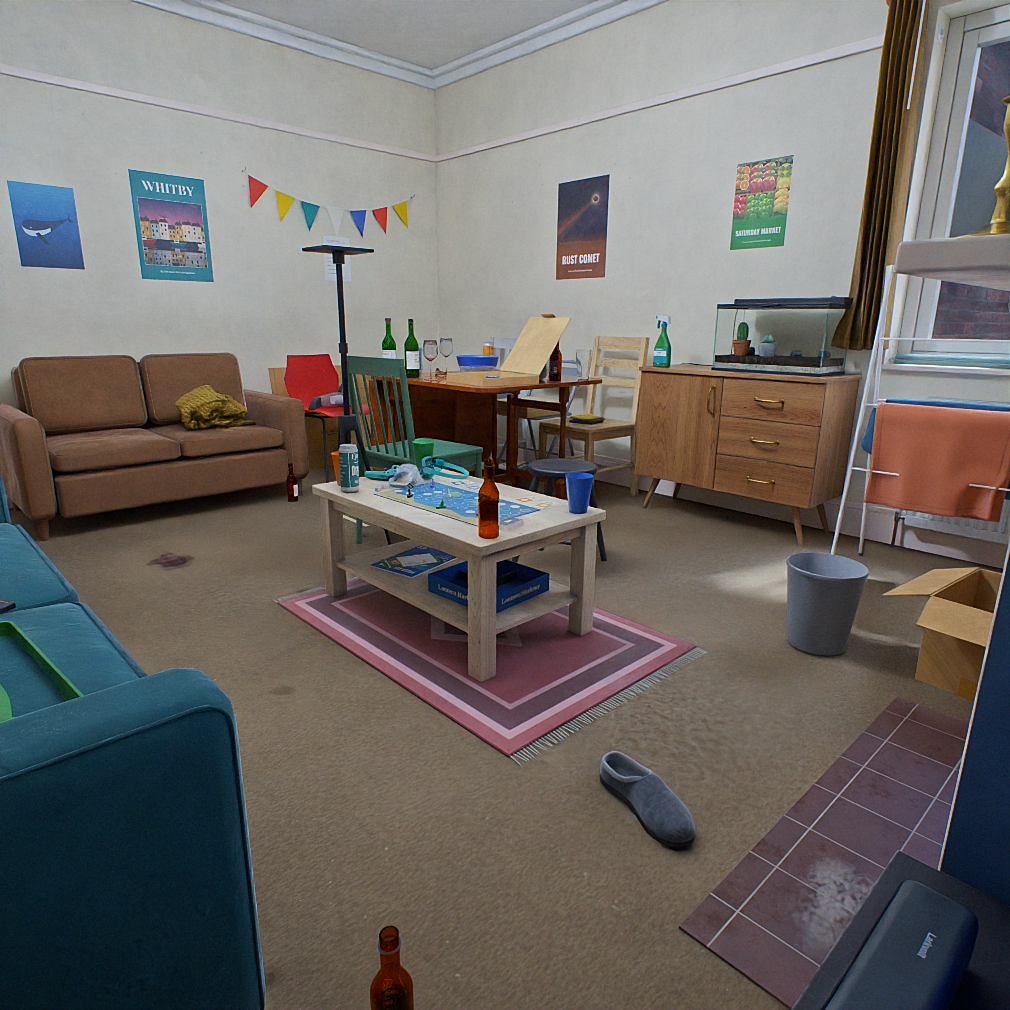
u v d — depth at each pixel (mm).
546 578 2277
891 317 3108
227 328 4386
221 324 4355
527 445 4871
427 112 5070
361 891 1259
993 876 723
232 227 4283
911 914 615
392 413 3703
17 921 686
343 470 2369
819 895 1253
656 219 3915
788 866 1320
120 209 3850
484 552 1853
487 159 4803
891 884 723
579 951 1143
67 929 722
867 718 1827
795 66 3214
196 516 3640
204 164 4101
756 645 2237
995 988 611
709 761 1642
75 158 3661
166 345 4157
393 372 2785
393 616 2417
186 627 2330
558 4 3900
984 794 716
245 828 869
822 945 1152
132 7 3701
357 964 1116
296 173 4492
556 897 1250
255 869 1307
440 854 1348
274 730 1750
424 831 1409
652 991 1076
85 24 3576
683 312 3893
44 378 3481
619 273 4164
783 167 3353
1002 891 720
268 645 2207
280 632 2299
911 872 739
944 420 2451
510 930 1181
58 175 3625
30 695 1085
